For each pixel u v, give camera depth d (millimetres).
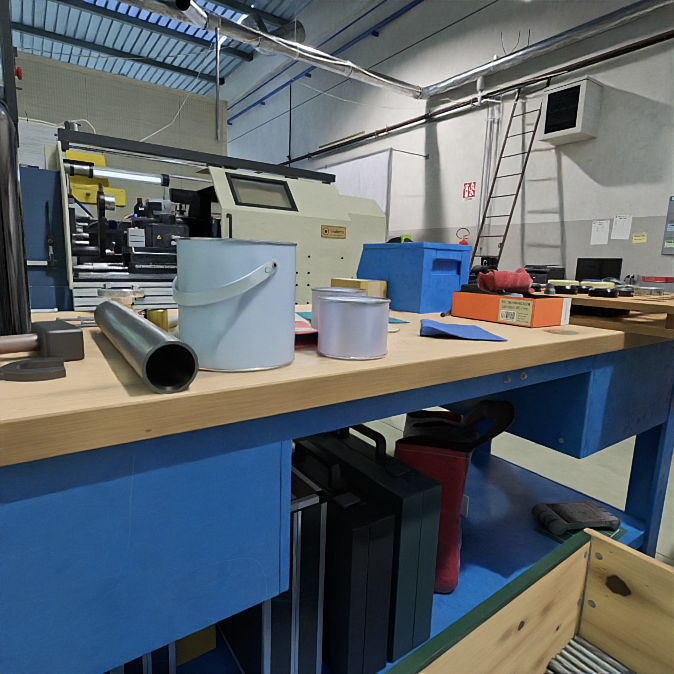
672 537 1718
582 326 1076
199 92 16865
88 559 429
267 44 6087
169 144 5368
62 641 427
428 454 1035
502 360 745
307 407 531
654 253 5291
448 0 7489
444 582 1064
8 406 392
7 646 401
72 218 2075
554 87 5716
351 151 9927
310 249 2792
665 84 5089
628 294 1190
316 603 800
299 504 742
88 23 12200
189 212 3090
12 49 1427
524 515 1430
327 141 10662
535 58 6322
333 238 2877
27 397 418
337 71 6814
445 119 7710
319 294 823
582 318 1088
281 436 534
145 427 426
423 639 930
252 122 13931
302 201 2795
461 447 1162
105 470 425
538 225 6454
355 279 1312
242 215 2505
